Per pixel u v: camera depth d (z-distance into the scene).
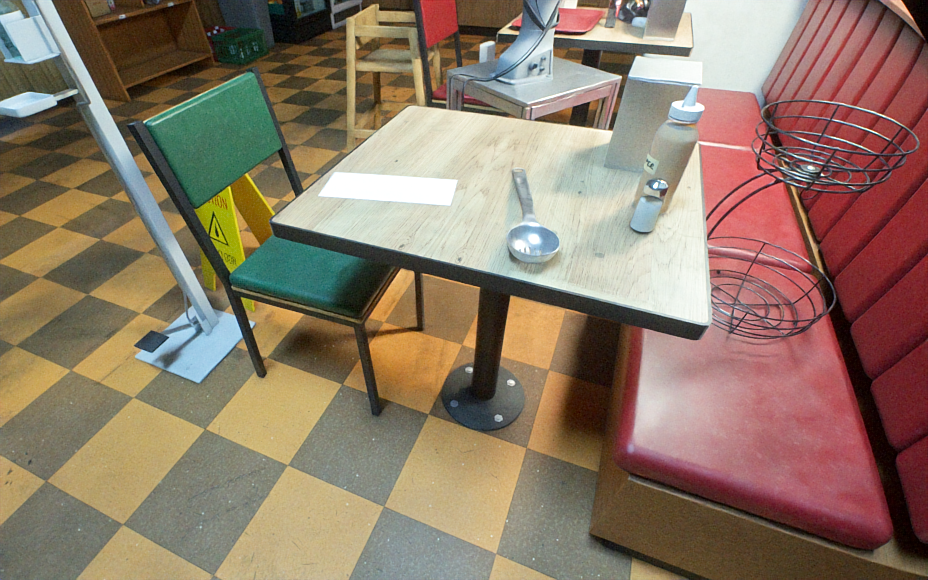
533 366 1.449
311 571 1.029
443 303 1.677
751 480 0.696
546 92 1.353
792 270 1.089
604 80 1.423
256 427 1.312
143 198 1.217
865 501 0.665
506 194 0.795
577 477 1.175
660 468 0.731
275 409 1.356
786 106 1.597
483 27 4.562
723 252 1.133
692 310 0.571
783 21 1.938
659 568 1.012
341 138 2.805
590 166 0.865
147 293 1.767
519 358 1.475
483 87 1.421
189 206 0.988
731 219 1.228
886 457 0.791
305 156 2.631
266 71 3.916
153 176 2.506
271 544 1.074
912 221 0.817
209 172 1.014
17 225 2.169
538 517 1.103
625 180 0.822
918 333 0.730
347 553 1.055
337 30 4.989
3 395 1.419
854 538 0.653
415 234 0.711
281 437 1.286
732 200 1.300
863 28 1.201
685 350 0.892
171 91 3.596
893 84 0.994
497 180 0.833
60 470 1.227
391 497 1.151
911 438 0.683
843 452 0.724
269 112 1.172
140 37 3.736
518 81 1.408
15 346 1.576
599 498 0.980
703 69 2.171
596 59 1.817
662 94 0.738
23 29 0.866
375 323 1.611
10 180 2.525
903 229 0.835
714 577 0.901
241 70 3.963
